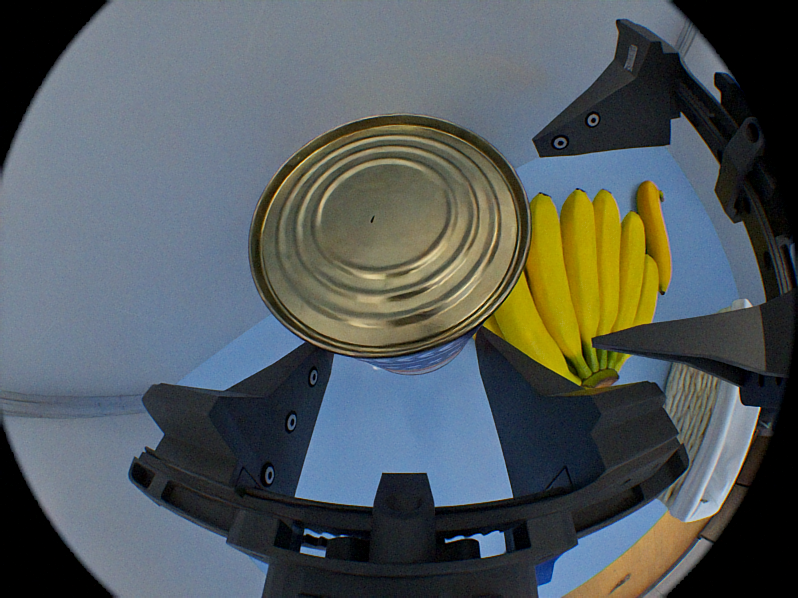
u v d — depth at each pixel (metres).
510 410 0.086
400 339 0.060
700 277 0.229
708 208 0.232
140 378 0.217
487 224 0.065
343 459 0.255
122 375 0.186
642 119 0.062
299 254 0.070
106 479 0.128
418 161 0.074
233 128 0.092
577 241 0.189
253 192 0.134
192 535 0.187
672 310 0.232
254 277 0.066
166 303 0.160
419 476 0.052
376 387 0.266
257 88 0.081
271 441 0.072
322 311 0.064
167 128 0.069
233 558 0.210
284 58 0.075
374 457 0.252
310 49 0.077
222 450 0.053
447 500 0.234
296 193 0.077
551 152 0.088
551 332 0.199
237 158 0.108
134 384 0.217
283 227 0.074
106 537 0.068
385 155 0.077
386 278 0.065
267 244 0.073
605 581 0.554
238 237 0.158
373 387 0.266
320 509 0.053
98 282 0.096
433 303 0.061
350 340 0.062
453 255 0.064
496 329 0.229
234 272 0.187
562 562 0.187
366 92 0.113
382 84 0.112
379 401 0.263
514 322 0.193
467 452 0.243
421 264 0.064
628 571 0.520
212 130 0.086
